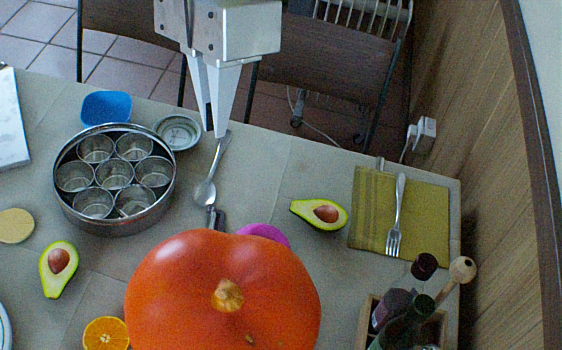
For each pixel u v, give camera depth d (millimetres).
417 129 1639
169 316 607
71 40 2334
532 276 732
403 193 1032
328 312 849
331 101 2314
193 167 997
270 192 987
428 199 1032
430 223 995
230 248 679
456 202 1041
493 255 909
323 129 2195
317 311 659
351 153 1082
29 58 2219
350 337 825
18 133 963
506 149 975
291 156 1052
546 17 894
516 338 726
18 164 926
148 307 614
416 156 1816
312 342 644
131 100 1021
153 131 1009
